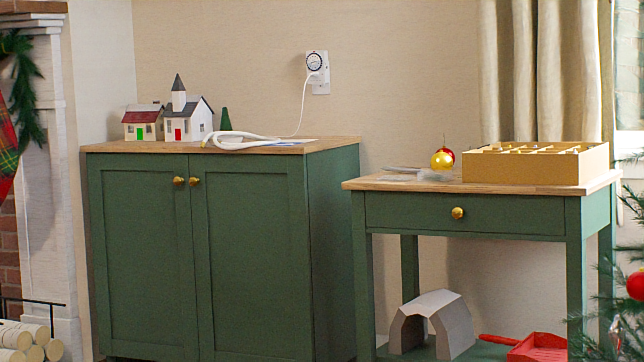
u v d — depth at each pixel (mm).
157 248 3642
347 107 3653
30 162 3859
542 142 3103
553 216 2771
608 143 3013
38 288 3919
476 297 3515
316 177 3387
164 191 3597
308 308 3375
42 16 3638
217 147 3444
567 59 3188
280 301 3431
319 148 3376
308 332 3386
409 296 3362
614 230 3053
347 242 3587
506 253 3446
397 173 3183
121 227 3705
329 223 3471
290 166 3340
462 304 3201
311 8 3671
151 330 3699
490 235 2862
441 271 3563
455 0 3420
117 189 3692
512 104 3318
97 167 3712
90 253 3859
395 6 3522
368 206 3024
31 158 3854
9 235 3988
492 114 3254
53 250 3860
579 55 3180
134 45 4051
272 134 3810
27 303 3942
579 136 3208
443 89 3478
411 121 3546
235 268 3498
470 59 3421
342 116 3667
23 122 3839
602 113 3179
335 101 3672
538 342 3137
